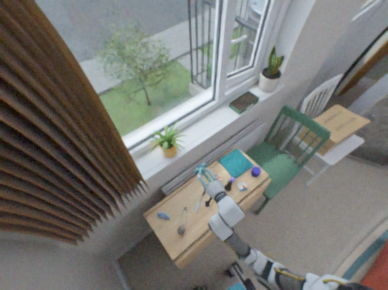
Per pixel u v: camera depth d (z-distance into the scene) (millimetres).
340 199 2098
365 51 2541
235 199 1330
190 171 1498
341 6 1442
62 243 1158
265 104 1716
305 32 1352
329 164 1796
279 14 1280
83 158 748
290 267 1784
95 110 596
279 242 1883
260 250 1848
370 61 2451
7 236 902
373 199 2107
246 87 1588
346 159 2343
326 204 2070
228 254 1831
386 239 1930
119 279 1655
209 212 1286
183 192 1360
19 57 495
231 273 1668
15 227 724
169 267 1785
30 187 679
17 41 461
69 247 1228
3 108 523
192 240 1201
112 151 762
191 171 1489
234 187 1375
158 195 1538
